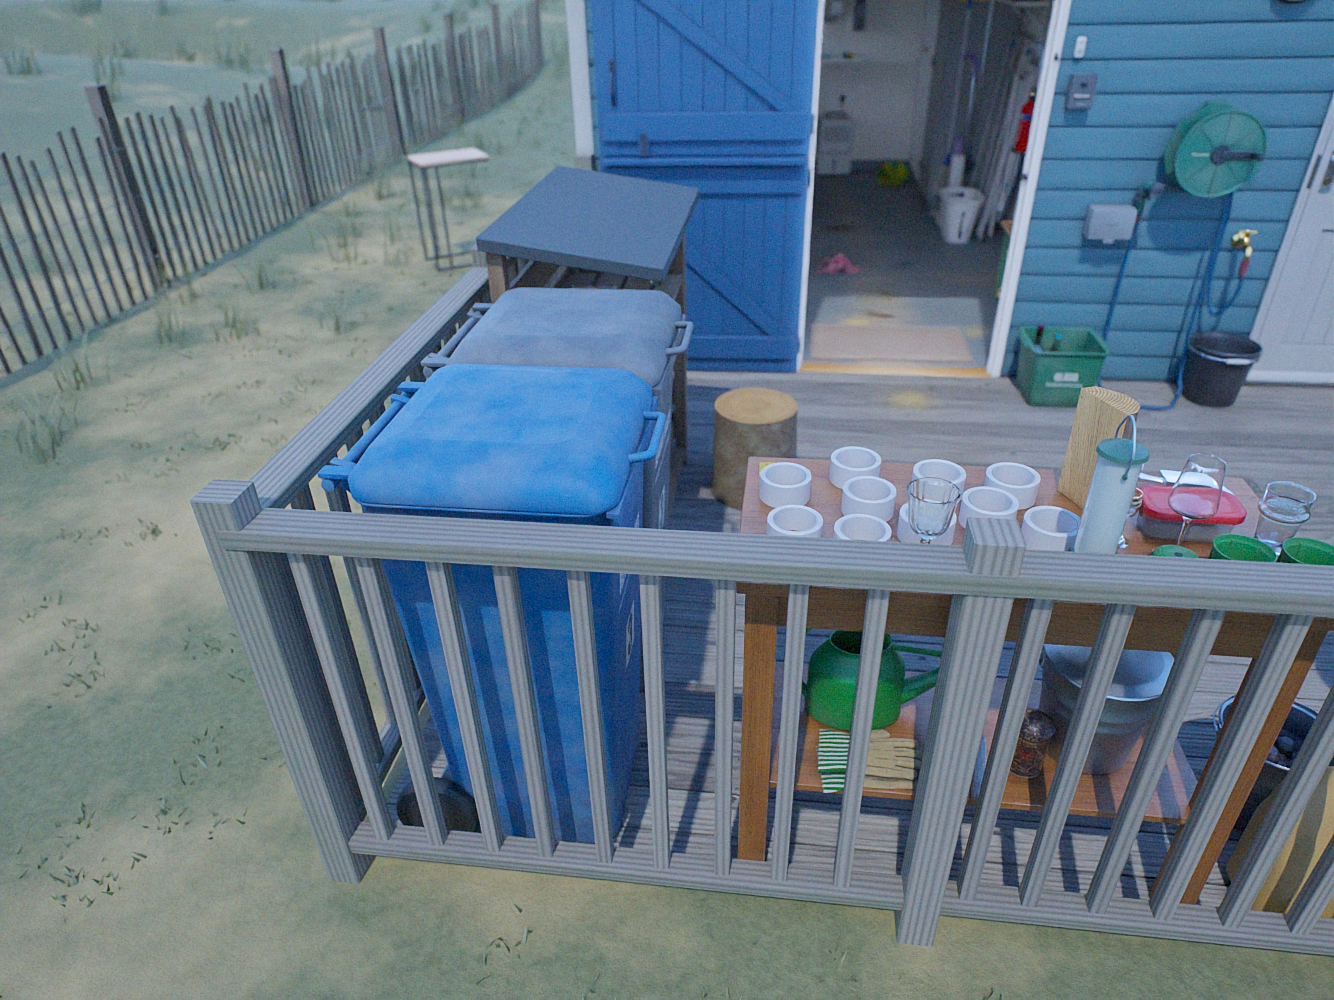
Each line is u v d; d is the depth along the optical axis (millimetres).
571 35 3708
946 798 1607
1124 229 3751
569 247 2360
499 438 1561
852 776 1640
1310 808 1709
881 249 6086
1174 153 3600
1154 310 4003
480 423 1613
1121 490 1374
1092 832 2075
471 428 1596
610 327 2011
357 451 1681
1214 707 2402
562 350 1935
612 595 1662
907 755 1871
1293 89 3477
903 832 2085
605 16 3593
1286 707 1542
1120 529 1420
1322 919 1733
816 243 6246
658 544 1429
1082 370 3843
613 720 1849
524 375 1792
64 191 4696
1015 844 2051
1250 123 3401
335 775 1866
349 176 7734
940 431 3794
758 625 1601
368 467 1537
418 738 1760
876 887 1815
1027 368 3972
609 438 1581
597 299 2176
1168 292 3952
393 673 1655
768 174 3839
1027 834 2073
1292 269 3817
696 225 4005
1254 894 1665
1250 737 1466
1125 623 1378
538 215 2570
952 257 5893
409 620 1715
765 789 1831
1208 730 2331
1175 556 1441
